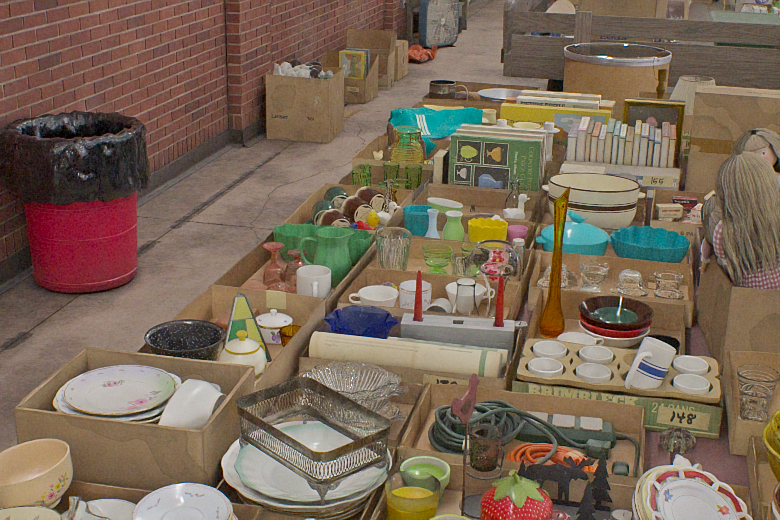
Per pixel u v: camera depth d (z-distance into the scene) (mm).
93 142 4649
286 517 1773
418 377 2279
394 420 2178
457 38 12446
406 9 12047
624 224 3249
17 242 5071
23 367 4198
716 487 1805
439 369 2265
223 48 7264
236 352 2174
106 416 1910
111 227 4863
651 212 3328
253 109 7651
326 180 6759
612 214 3213
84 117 5114
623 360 2285
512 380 2201
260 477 1849
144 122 6235
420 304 2452
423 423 2166
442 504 1894
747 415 2223
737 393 2317
